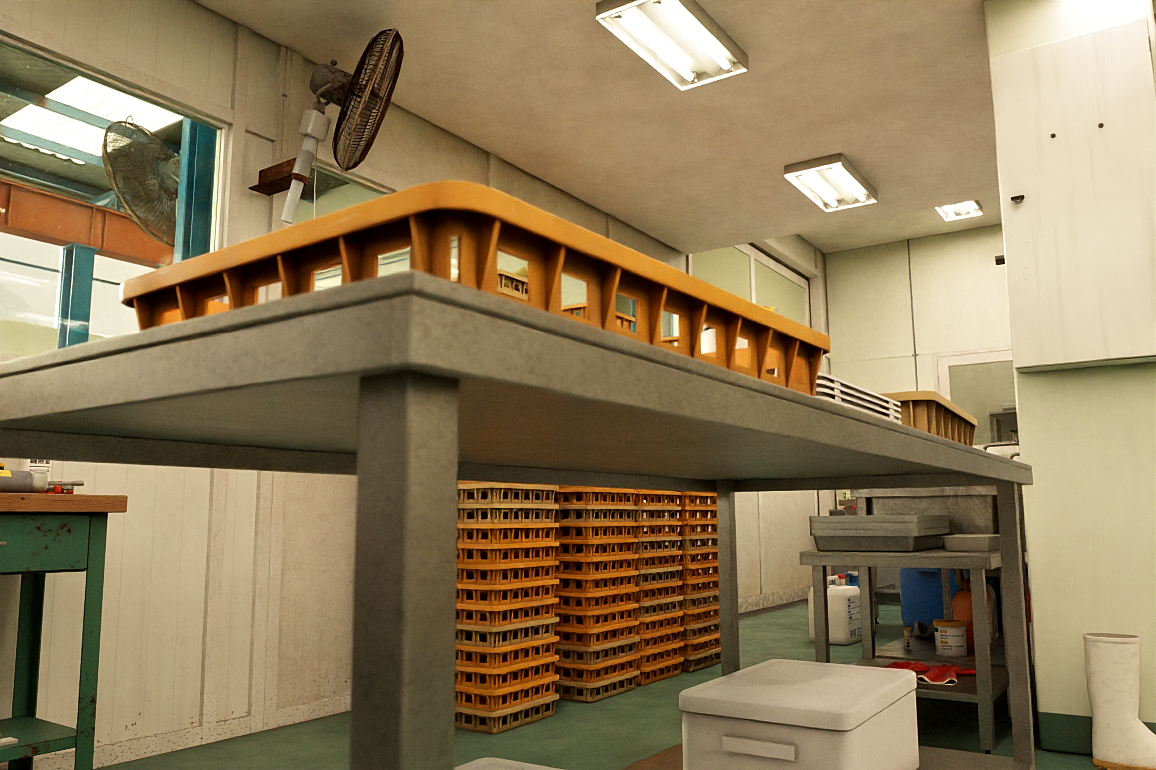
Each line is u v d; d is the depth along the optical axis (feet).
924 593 16.122
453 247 34.784
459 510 10.591
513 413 2.828
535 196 15.645
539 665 10.722
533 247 1.886
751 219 17.881
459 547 10.451
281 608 10.579
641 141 14.142
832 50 11.377
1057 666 9.053
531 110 13.043
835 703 5.297
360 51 11.349
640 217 17.737
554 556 12.194
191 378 1.610
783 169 15.304
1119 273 8.761
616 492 12.454
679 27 10.741
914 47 11.300
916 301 26.845
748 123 13.504
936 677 9.598
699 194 16.483
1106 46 9.049
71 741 7.171
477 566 10.262
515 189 15.172
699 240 19.228
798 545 25.751
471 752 9.196
